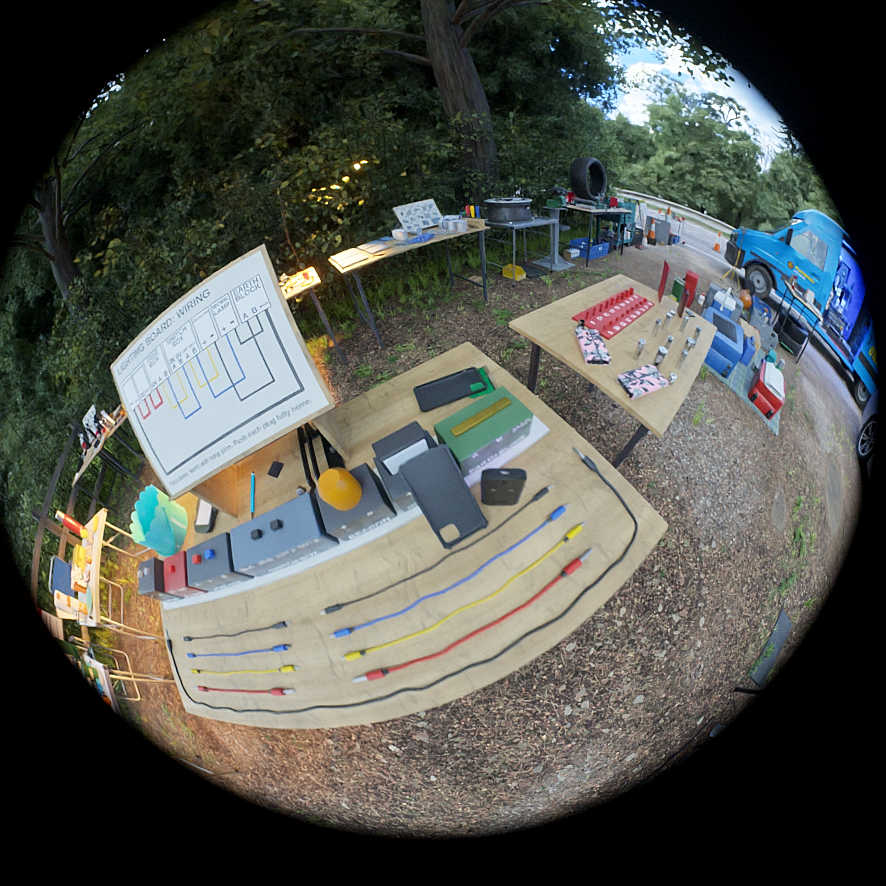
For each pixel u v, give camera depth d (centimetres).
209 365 32.6
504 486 32.8
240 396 35.2
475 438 41.0
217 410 34.0
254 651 22.9
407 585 33.2
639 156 1595.9
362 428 57.7
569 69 180.2
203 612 27.1
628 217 276.6
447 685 20.2
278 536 33.6
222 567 29.2
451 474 37.9
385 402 62.1
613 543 30.1
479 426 42.5
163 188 207.3
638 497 33.6
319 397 39.6
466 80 144.2
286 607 30.8
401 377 67.3
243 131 198.0
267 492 49.1
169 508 39.5
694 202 1031.8
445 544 36.6
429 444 38.7
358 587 33.6
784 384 65.1
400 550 37.6
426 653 24.7
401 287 280.5
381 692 19.8
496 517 38.8
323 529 35.9
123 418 109.6
